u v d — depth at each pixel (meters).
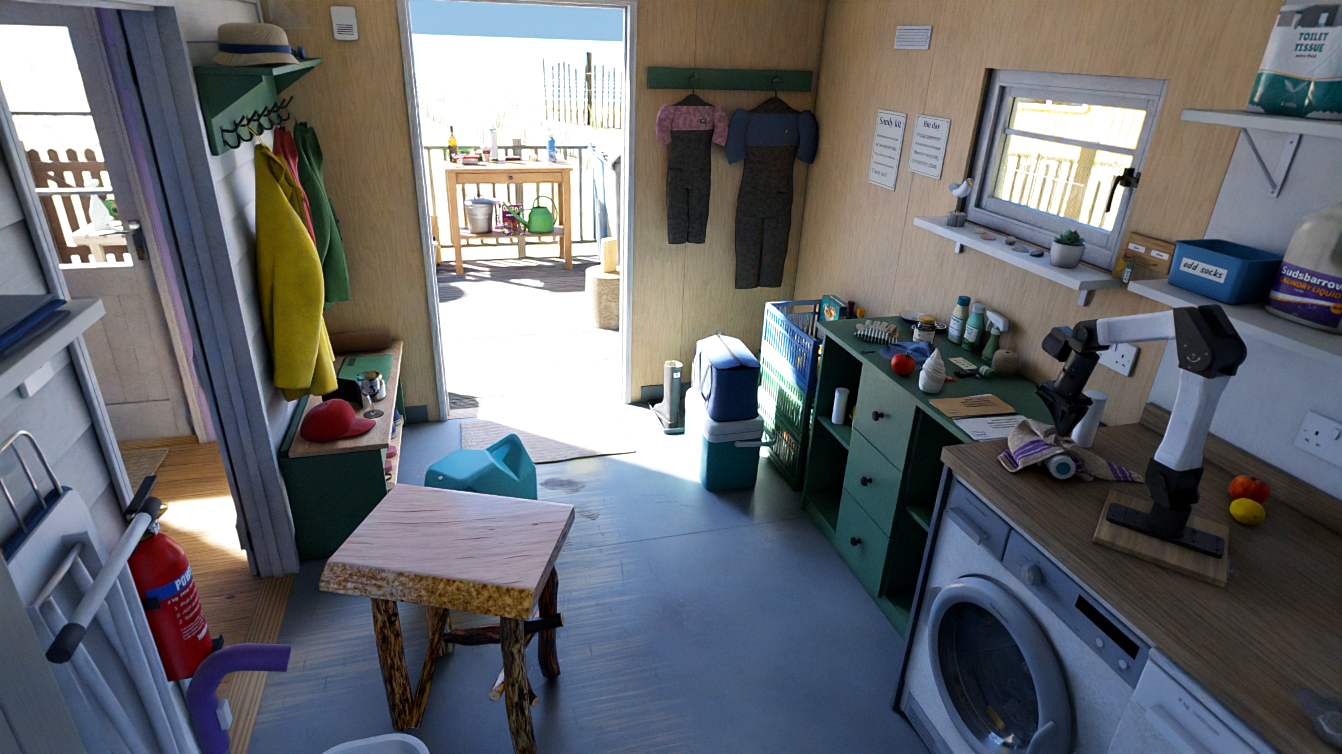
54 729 0.303
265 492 2.476
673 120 3.321
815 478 3.038
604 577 2.666
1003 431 1.988
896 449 2.320
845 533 2.693
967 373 2.321
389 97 3.051
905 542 2.416
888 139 2.970
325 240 3.018
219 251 2.134
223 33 2.068
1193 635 1.229
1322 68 1.368
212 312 2.186
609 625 2.448
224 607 2.467
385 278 3.350
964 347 2.537
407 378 3.573
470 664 2.277
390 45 2.975
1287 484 1.595
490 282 5.812
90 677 1.099
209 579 2.588
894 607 2.446
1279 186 1.575
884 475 2.402
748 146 3.465
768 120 3.430
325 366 2.620
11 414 1.107
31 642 0.292
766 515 3.050
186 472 3.203
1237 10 1.633
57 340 0.853
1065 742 1.503
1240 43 1.633
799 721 2.124
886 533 2.419
